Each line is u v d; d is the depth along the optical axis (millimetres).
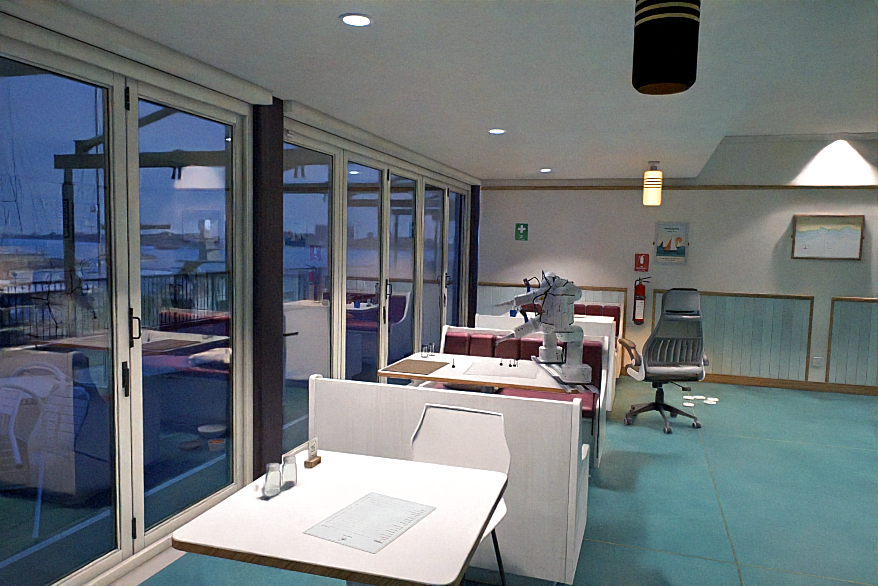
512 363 3845
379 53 2692
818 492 3876
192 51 2729
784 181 6699
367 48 2627
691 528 3329
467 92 3339
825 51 3877
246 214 3441
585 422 3961
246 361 3508
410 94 3415
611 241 7278
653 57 1555
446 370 3585
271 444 3687
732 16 2171
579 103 3529
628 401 6081
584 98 3409
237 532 1536
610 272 7306
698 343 5084
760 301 6845
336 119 4123
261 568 2816
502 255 7676
